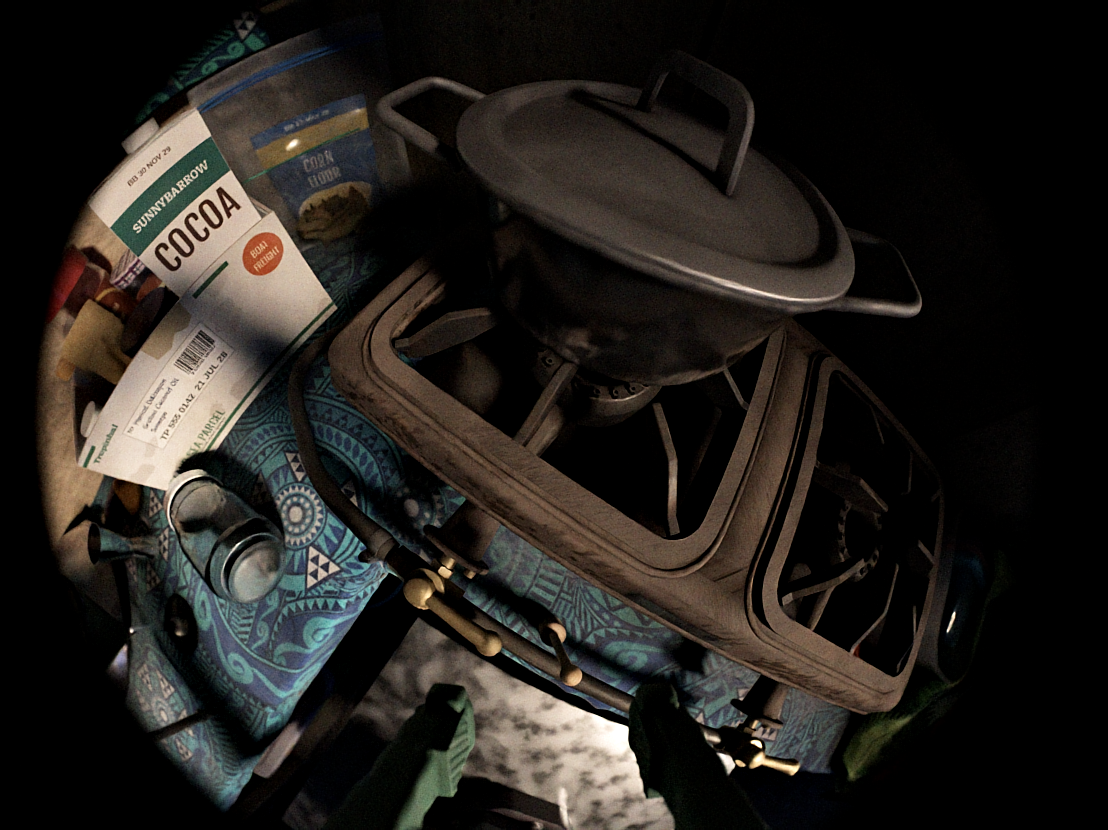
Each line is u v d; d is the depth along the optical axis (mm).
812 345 220
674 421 276
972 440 161
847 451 259
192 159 107
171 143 83
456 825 191
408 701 294
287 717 215
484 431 168
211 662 180
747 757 131
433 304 212
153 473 187
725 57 116
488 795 239
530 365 223
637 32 129
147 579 192
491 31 166
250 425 277
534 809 226
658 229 75
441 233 353
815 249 93
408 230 383
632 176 90
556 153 94
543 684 339
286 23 136
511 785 259
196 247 155
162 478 200
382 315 195
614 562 157
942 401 176
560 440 263
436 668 315
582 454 260
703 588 153
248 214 183
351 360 184
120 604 148
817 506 217
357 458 278
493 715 298
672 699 86
